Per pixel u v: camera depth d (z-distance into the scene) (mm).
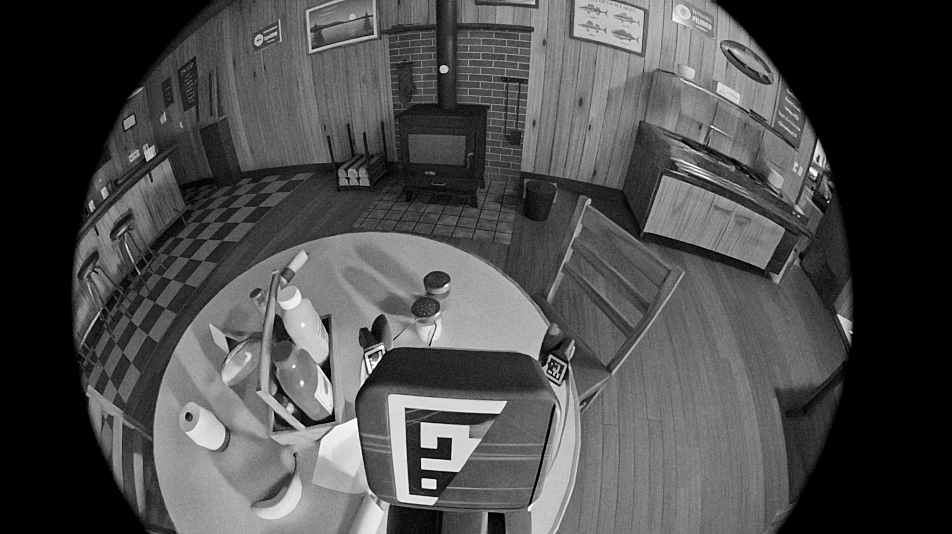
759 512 683
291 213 2500
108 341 1345
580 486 1034
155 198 2065
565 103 2156
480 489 76
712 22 988
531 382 72
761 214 1559
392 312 680
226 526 313
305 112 2590
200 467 381
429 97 2338
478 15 1706
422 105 2195
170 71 1852
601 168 2506
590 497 995
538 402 69
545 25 1664
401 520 99
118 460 328
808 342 1389
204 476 371
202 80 2022
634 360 1450
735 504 785
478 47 1917
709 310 1688
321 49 2022
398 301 703
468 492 77
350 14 1737
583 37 1648
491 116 2378
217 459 405
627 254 782
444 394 69
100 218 1244
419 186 2374
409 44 1964
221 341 574
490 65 2025
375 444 73
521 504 78
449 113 1935
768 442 955
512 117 2345
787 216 1290
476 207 2437
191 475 362
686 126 1904
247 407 496
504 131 2459
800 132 1168
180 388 496
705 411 1193
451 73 1843
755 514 688
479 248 2077
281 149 2969
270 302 431
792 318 1600
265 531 331
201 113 2377
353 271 775
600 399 1311
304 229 2291
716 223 1784
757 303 1735
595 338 1557
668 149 1566
